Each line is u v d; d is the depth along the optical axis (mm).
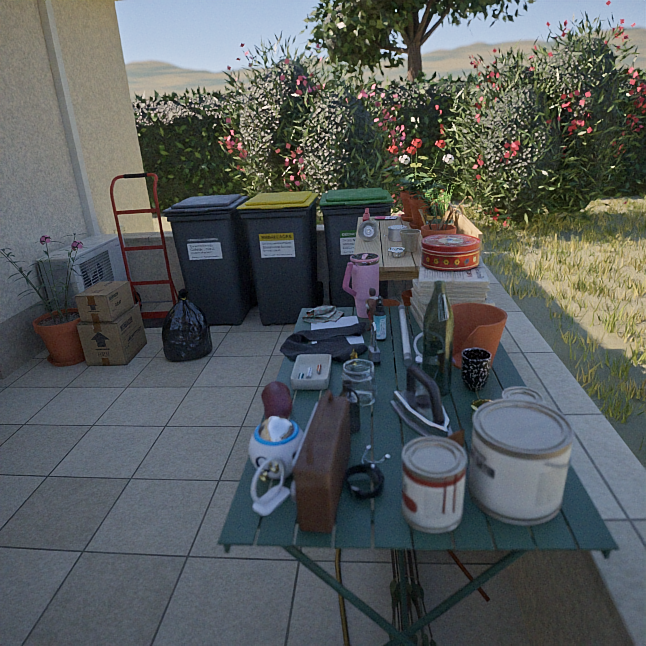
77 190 3877
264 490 953
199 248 3423
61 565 1675
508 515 835
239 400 2667
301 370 1408
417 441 875
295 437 962
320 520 828
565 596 1083
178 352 3125
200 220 3338
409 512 843
